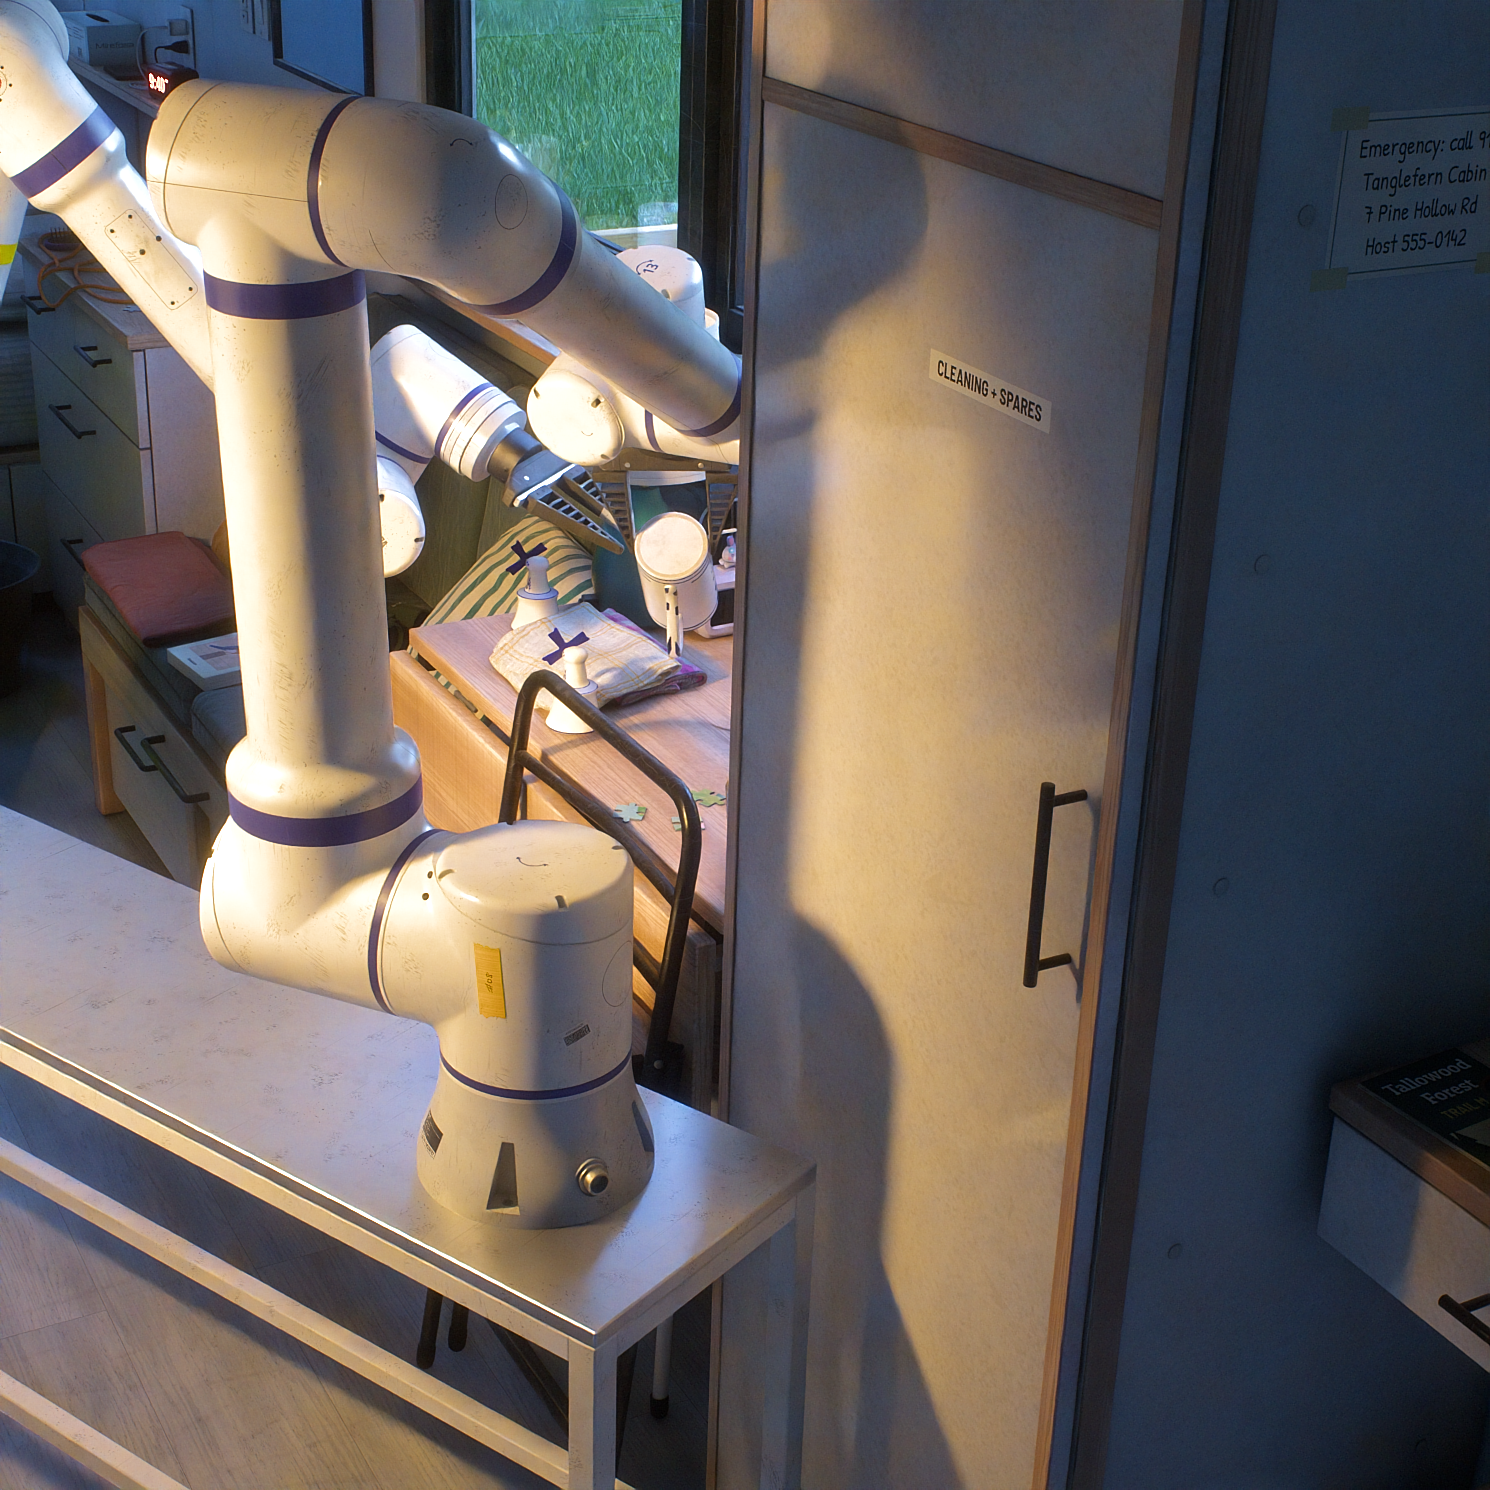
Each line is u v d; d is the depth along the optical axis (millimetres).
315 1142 2046
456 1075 1940
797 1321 2092
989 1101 1835
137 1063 2151
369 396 1811
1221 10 1412
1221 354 1504
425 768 2834
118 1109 2128
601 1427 1870
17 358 4659
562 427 2234
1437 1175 1714
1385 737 1715
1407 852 1773
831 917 2011
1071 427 1594
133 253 2353
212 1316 2869
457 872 1892
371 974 1928
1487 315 1606
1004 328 1642
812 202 1839
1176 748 1615
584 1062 1918
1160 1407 1882
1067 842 1681
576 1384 1858
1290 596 1617
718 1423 2409
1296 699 1657
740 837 2138
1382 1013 1830
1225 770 1649
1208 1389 1902
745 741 2096
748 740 2091
